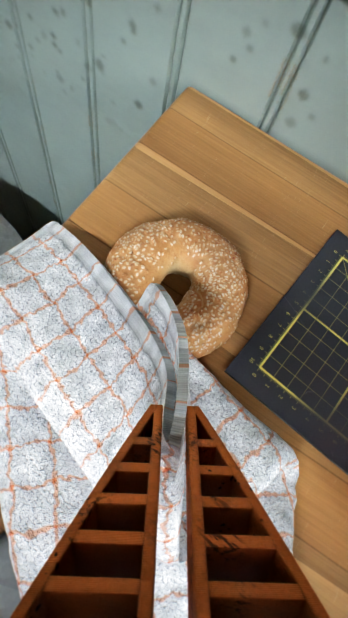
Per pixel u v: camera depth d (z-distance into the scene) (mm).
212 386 231
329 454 248
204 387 229
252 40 273
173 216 289
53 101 453
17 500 204
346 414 257
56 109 462
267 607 89
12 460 214
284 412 253
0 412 225
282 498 225
